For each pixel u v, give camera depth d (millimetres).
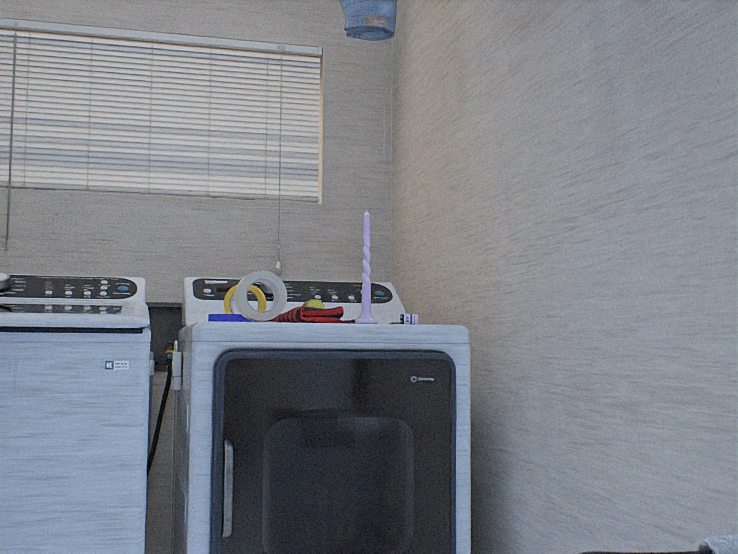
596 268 1863
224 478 1998
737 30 1440
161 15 3234
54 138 3118
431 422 2127
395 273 3320
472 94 2593
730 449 1429
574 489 1930
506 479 2283
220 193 3236
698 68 1539
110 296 2573
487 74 2483
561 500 1987
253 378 2030
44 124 3108
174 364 2444
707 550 1110
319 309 2161
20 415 1963
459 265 2660
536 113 2167
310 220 3317
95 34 3172
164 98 3219
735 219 1432
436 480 2120
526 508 2162
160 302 3156
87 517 1982
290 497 2706
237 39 3300
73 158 3126
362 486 2761
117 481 2003
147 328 2064
